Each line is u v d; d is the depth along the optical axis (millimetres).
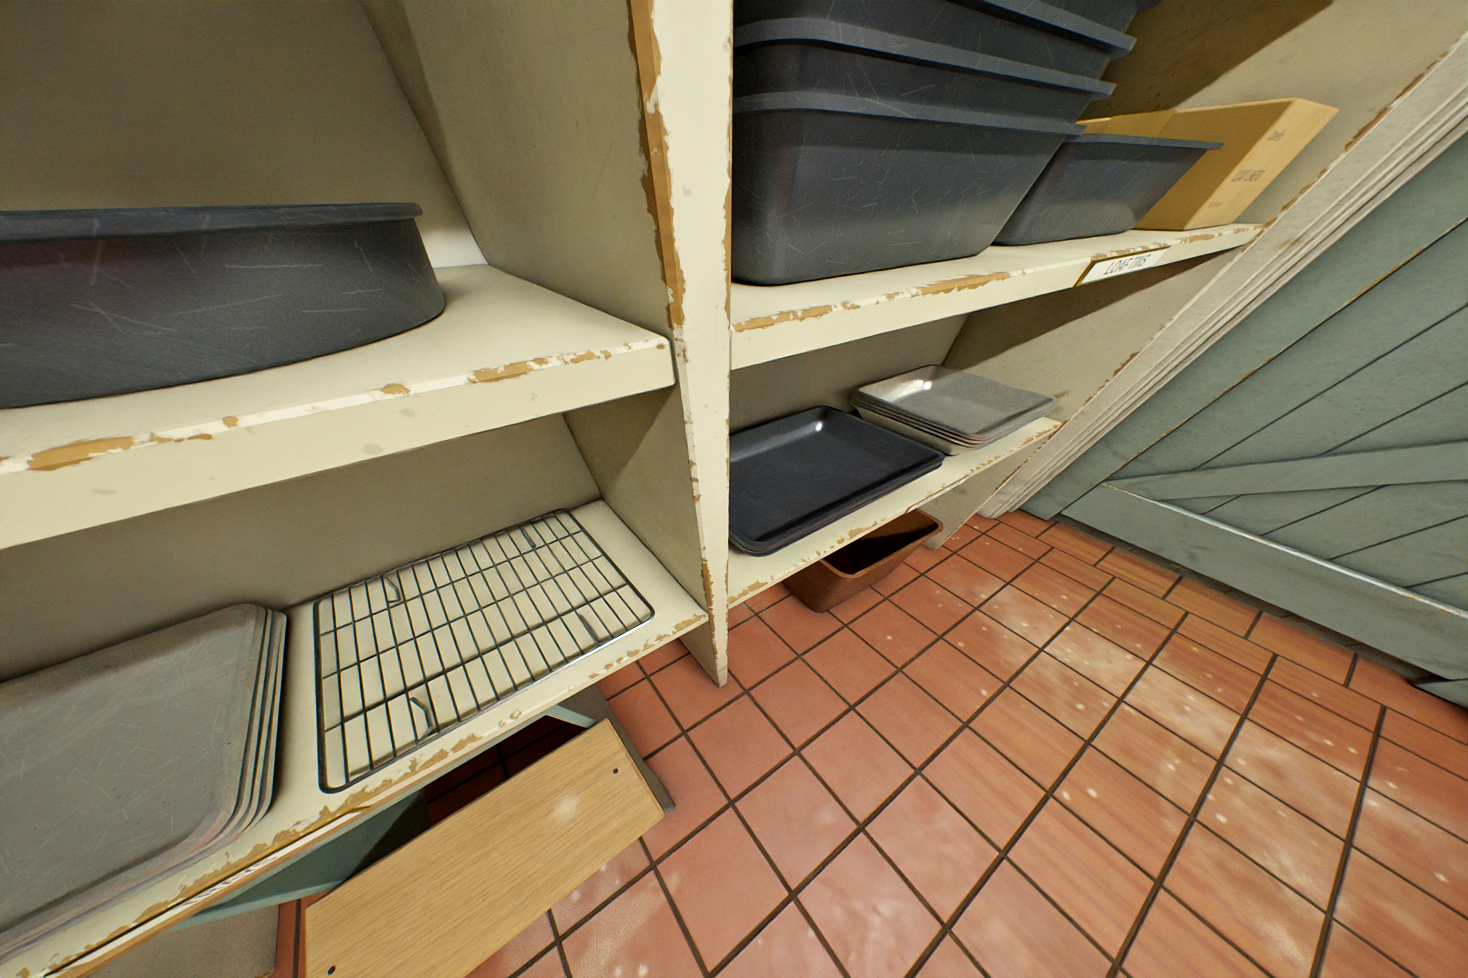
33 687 287
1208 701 743
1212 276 450
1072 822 605
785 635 867
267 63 172
